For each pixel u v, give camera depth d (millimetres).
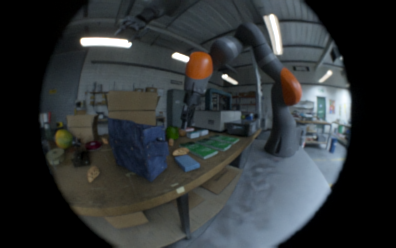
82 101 1403
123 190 165
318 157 795
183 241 285
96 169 175
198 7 1494
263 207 123
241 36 396
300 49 1700
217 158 427
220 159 415
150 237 207
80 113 1471
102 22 824
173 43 3335
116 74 2401
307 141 1507
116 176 212
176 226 378
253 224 82
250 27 315
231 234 72
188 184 254
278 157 359
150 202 163
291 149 330
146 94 557
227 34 2472
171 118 3602
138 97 526
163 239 220
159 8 215
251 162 379
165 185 235
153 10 211
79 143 269
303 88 2851
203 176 301
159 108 3680
